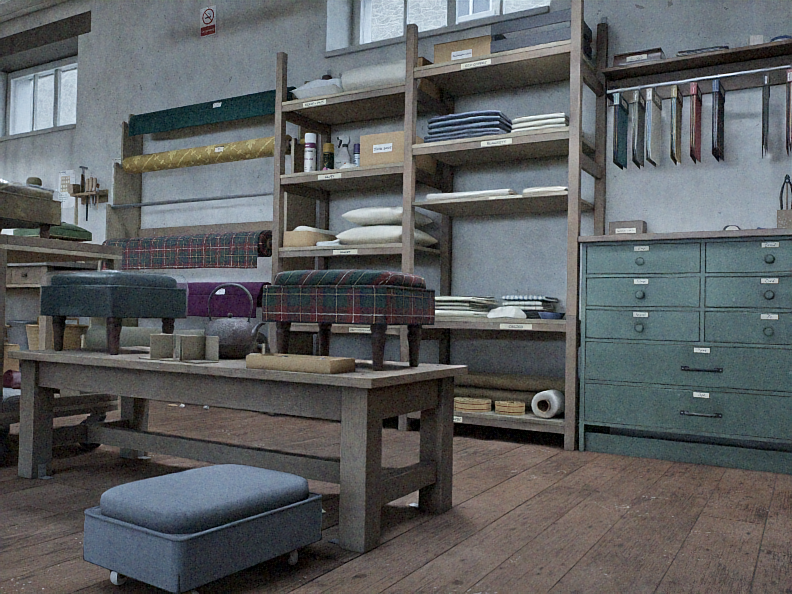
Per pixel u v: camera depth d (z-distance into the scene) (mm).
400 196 4049
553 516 2036
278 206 3896
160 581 1297
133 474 2447
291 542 1513
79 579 1491
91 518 1423
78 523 1878
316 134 4348
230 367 1874
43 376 2350
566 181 3563
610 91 3287
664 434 3297
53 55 6024
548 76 3525
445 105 3819
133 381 2127
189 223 4898
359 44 4191
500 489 2342
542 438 3344
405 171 3494
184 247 4393
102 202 5356
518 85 3672
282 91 3910
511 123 3474
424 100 3612
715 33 3230
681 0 3308
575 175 3064
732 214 3176
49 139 5724
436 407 2047
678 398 2840
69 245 2687
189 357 2036
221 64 4783
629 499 2246
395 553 1693
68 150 5596
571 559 1677
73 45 5785
